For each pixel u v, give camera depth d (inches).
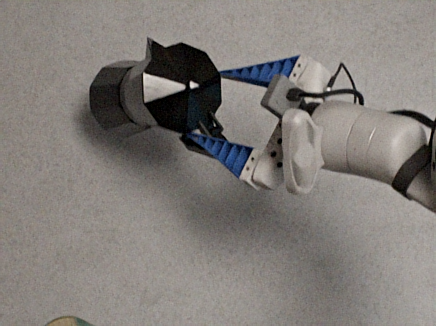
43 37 51.97
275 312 48.05
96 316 47.90
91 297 48.15
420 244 49.07
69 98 51.03
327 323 47.92
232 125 50.72
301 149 34.52
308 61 38.94
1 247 48.80
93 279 48.40
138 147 50.33
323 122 35.37
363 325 47.92
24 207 49.38
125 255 48.75
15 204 49.42
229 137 50.53
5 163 50.01
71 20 52.26
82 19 52.29
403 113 36.28
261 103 34.91
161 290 48.29
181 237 49.04
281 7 52.61
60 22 52.22
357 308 48.15
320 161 35.58
